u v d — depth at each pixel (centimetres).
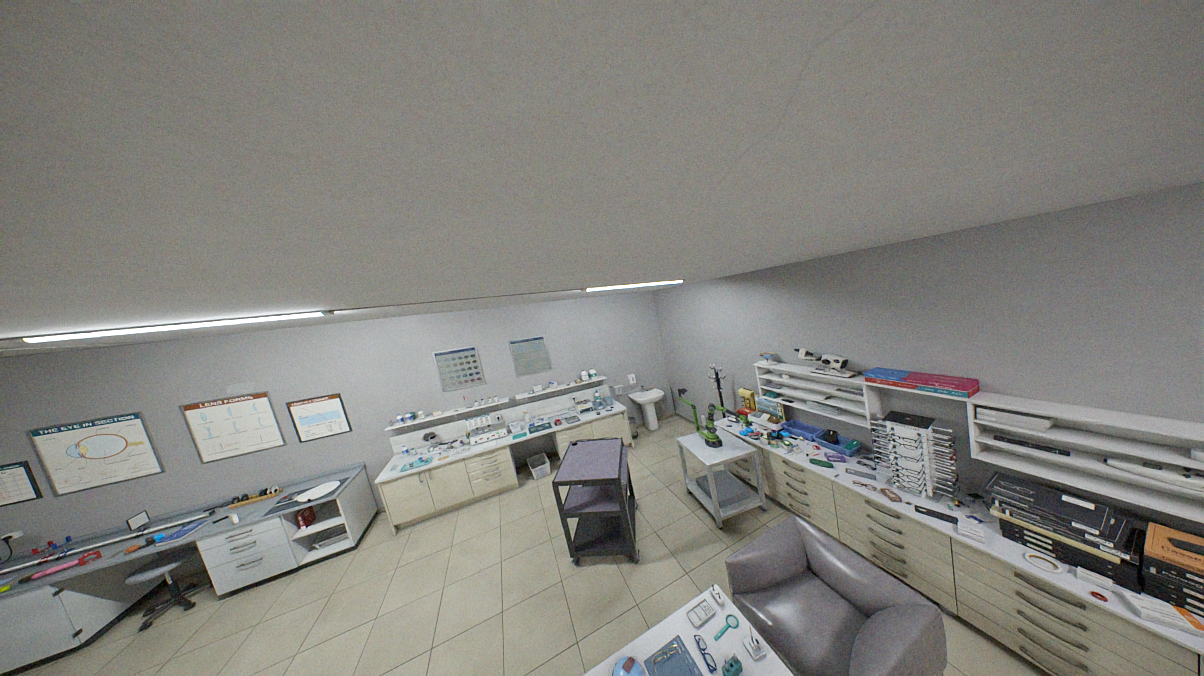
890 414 194.8
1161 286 118.4
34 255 46.3
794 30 22.4
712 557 222.9
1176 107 43.5
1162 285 118.2
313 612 217.8
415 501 296.9
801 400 276.8
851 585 148.6
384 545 278.2
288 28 17.9
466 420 366.4
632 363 469.8
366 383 324.6
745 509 255.8
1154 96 39.4
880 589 141.1
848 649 130.9
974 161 56.1
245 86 21.4
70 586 210.2
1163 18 25.7
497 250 80.1
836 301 230.9
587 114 29.0
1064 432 142.1
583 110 28.4
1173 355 119.4
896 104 33.9
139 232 42.8
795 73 26.9
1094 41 27.5
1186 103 42.6
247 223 44.2
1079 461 136.8
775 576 162.2
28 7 15.3
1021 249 146.8
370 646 188.9
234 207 38.9
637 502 287.7
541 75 23.7
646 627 180.3
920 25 23.3
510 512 303.6
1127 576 118.5
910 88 31.2
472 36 19.8
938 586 166.0
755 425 304.1
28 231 38.6
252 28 17.6
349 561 263.5
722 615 133.3
